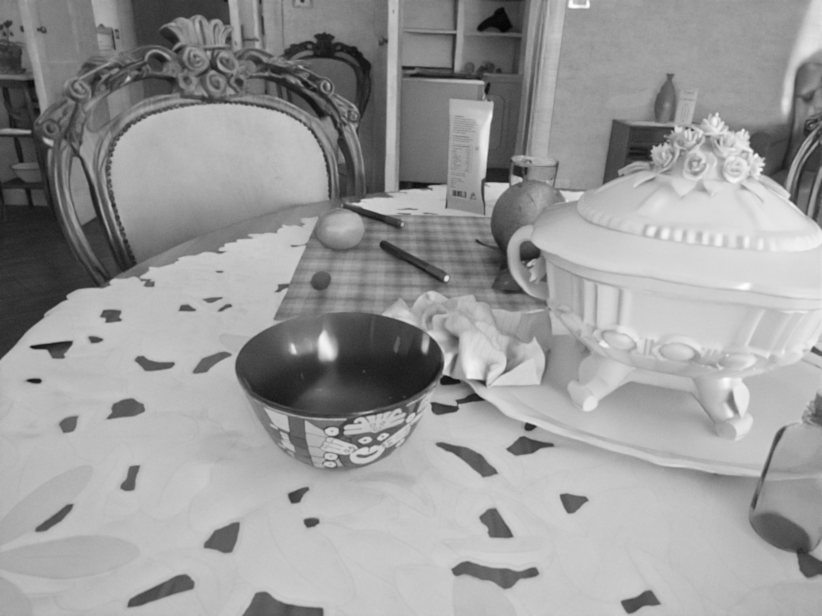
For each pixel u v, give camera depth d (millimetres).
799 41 3560
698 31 3515
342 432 348
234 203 1031
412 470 411
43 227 3352
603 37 3508
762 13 3490
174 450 420
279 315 627
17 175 3439
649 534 365
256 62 1070
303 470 406
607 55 3548
